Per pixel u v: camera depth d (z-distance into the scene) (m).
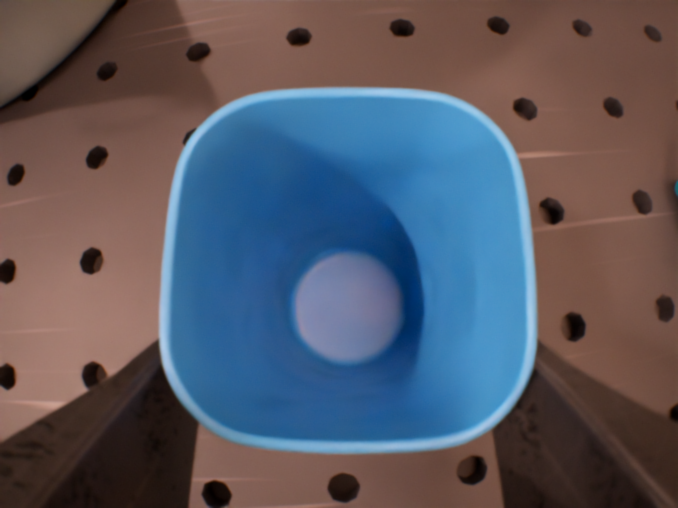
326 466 0.155
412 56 0.193
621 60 0.192
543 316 0.165
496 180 0.080
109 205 0.181
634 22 0.198
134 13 0.205
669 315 0.166
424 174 0.102
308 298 0.167
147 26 0.203
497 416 0.064
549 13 0.199
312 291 0.167
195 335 0.079
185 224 0.077
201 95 0.191
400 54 0.193
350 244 0.164
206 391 0.073
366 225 0.143
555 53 0.193
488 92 0.188
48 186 0.184
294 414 0.081
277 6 0.202
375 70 0.191
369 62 0.193
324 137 0.092
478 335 0.089
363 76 0.191
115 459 0.054
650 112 0.185
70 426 0.051
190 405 0.066
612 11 0.200
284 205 0.120
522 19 0.198
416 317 0.148
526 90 0.188
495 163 0.079
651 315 0.163
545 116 0.185
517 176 0.073
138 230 0.178
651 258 0.169
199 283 0.083
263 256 0.127
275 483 0.154
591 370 0.160
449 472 0.153
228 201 0.096
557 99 0.187
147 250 0.176
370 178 0.110
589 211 0.174
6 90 0.178
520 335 0.069
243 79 0.192
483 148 0.080
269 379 0.103
